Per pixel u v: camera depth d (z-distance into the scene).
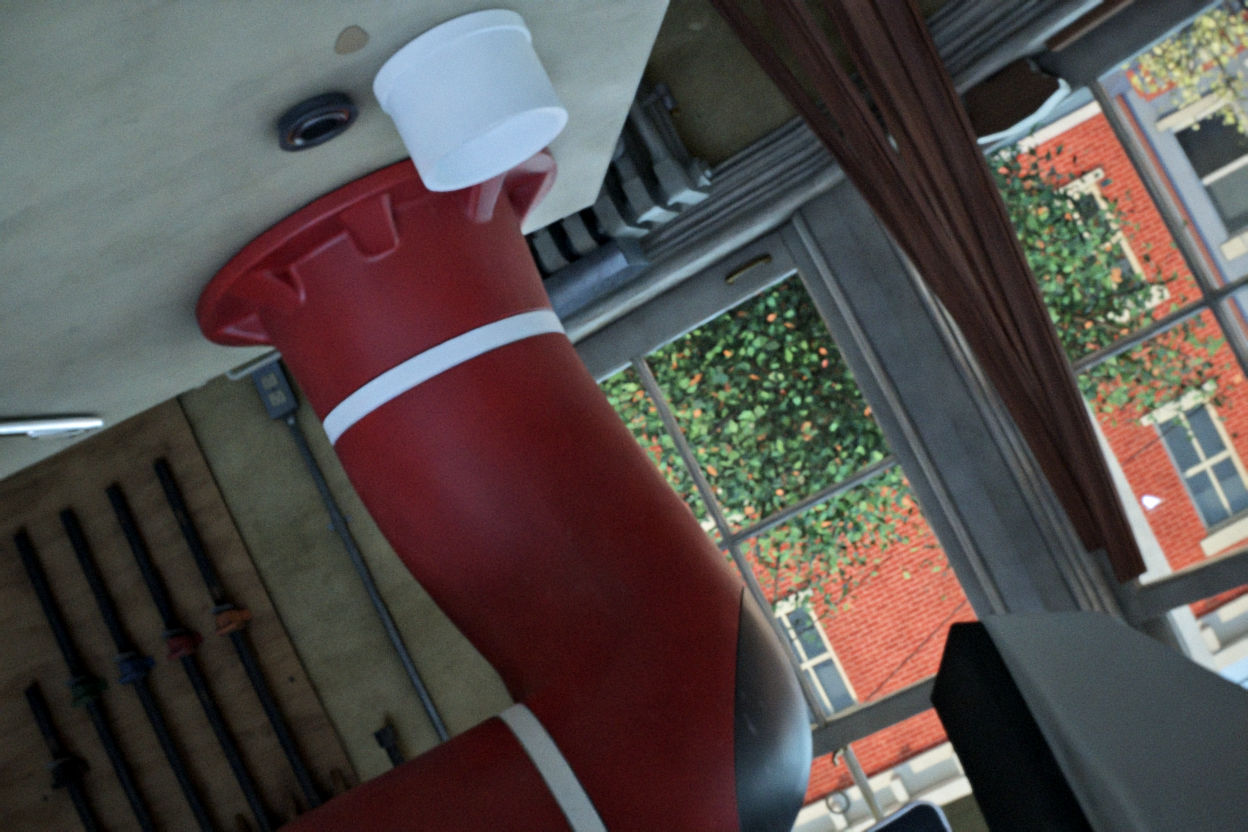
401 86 0.521
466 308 0.665
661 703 0.583
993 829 0.063
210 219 0.587
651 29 0.628
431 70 0.514
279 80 0.491
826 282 2.504
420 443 0.656
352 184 0.629
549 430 0.660
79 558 2.722
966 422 2.373
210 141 0.511
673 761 0.566
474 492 0.652
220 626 2.669
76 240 0.533
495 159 0.568
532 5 0.538
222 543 2.773
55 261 0.542
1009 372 2.237
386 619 2.758
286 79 0.493
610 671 0.597
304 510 2.803
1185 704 0.062
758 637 0.633
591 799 0.550
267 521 2.799
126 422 2.801
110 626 2.702
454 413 0.654
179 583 2.761
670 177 2.306
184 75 0.450
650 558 0.639
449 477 0.654
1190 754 0.058
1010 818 0.061
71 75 0.410
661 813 0.553
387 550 2.796
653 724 0.575
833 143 2.281
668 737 0.572
